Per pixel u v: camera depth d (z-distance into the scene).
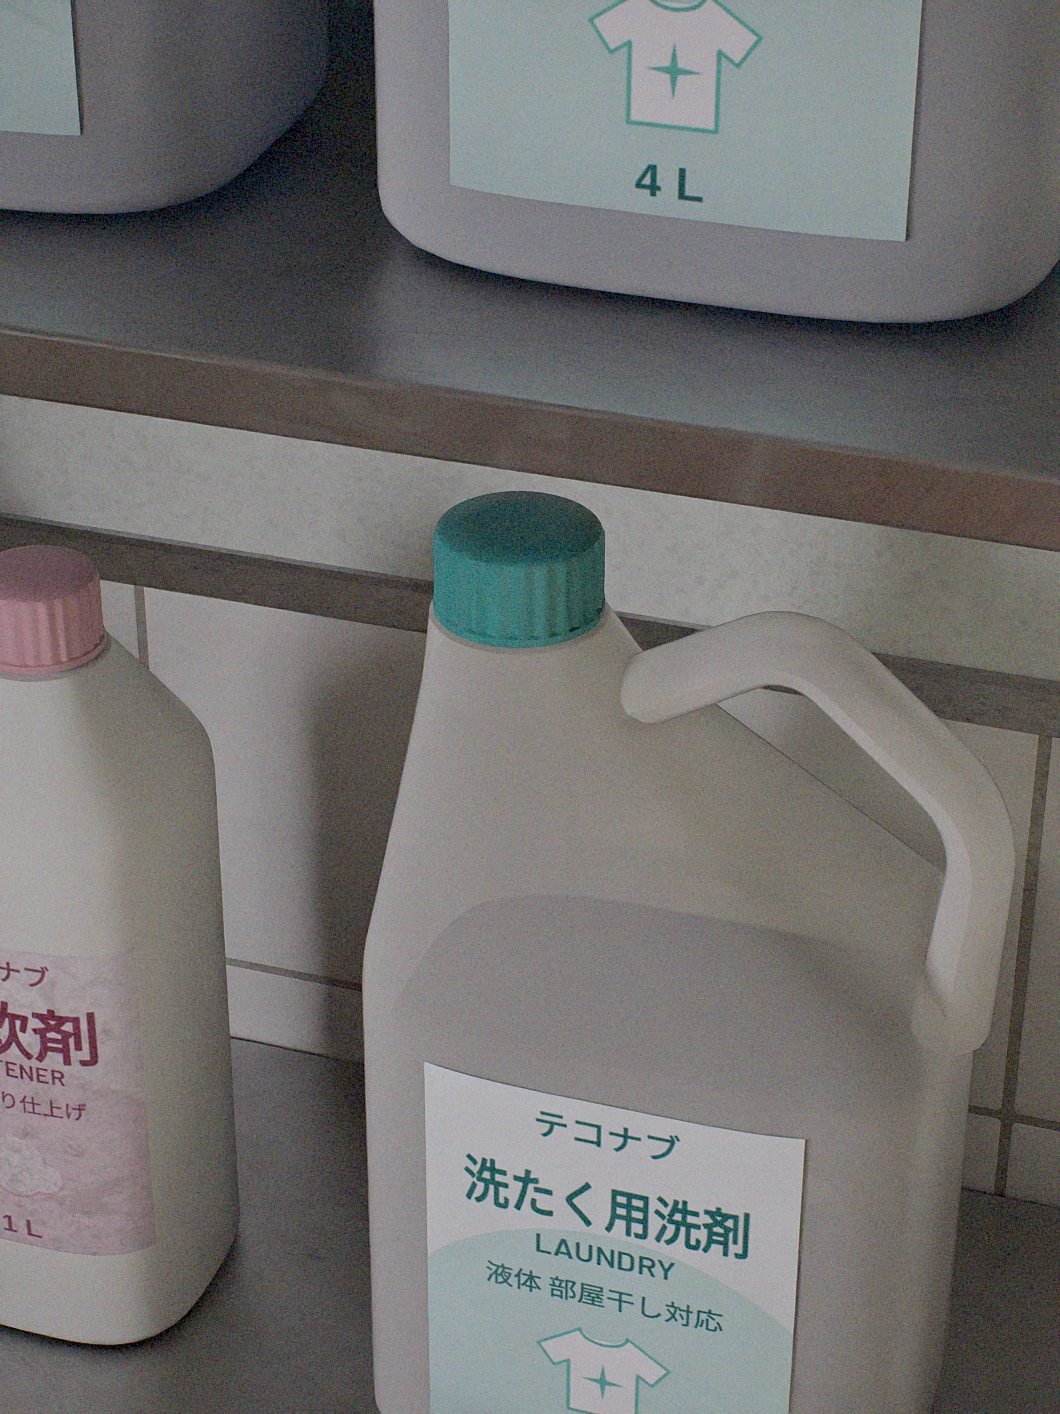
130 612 1.029
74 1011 0.895
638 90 0.677
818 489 0.654
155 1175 0.935
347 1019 1.086
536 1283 0.858
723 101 0.672
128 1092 0.913
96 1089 0.910
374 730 1.021
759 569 0.946
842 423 0.656
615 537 0.956
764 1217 0.823
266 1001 1.094
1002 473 0.639
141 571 1.013
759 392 0.669
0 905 0.882
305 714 1.027
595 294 0.715
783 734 0.972
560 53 0.679
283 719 1.031
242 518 0.997
